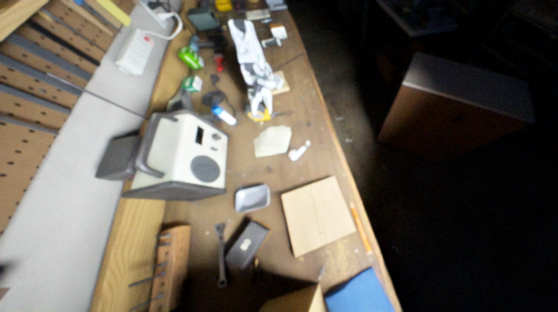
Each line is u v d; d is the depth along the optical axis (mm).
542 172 1499
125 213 334
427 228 1238
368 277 358
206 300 333
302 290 340
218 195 435
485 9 1258
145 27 565
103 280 278
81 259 282
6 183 216
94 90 373
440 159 1415
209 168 398
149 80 521
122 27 483
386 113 1770
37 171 264
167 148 335
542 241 1221
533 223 1281
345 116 1729
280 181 459
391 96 1897
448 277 1096
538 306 1036
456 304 1030
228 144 510
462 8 1283
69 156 305
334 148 516
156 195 313
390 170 1454
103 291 272
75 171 307
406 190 1373
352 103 1822
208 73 664
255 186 450
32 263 235
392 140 1445
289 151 506
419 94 874
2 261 213
